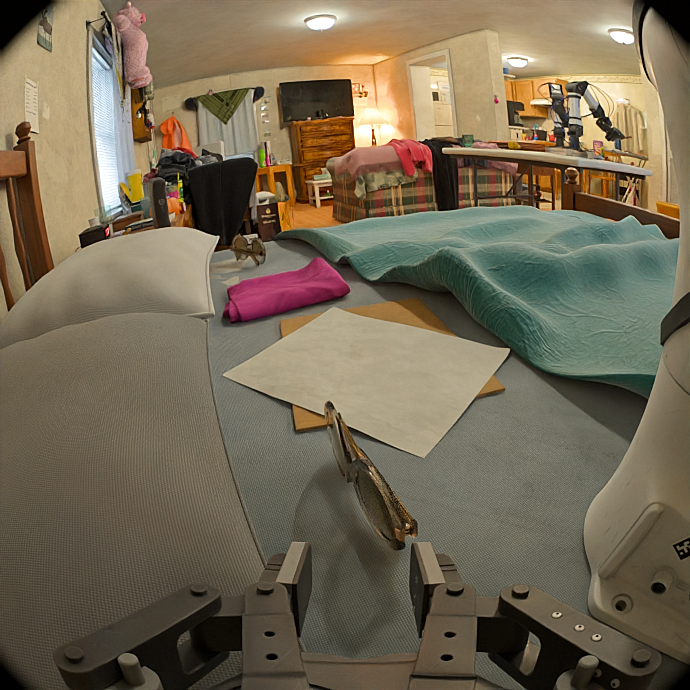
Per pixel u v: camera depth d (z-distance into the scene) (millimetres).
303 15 2951
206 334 471
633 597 185
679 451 166
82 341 287
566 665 68
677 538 159
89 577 116
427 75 4985
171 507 169
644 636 159
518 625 92
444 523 287
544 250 738
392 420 401
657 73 143
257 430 410
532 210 1356
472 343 521
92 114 1701
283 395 456
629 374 349
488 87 3792
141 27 2285
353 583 249
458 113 4423
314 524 299
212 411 304
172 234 752
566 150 1795
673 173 3569
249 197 2827
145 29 2364
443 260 597
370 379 466
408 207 3684
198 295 585
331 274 734
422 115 5251
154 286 561
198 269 664
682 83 121
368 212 3590
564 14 2404
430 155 3497
